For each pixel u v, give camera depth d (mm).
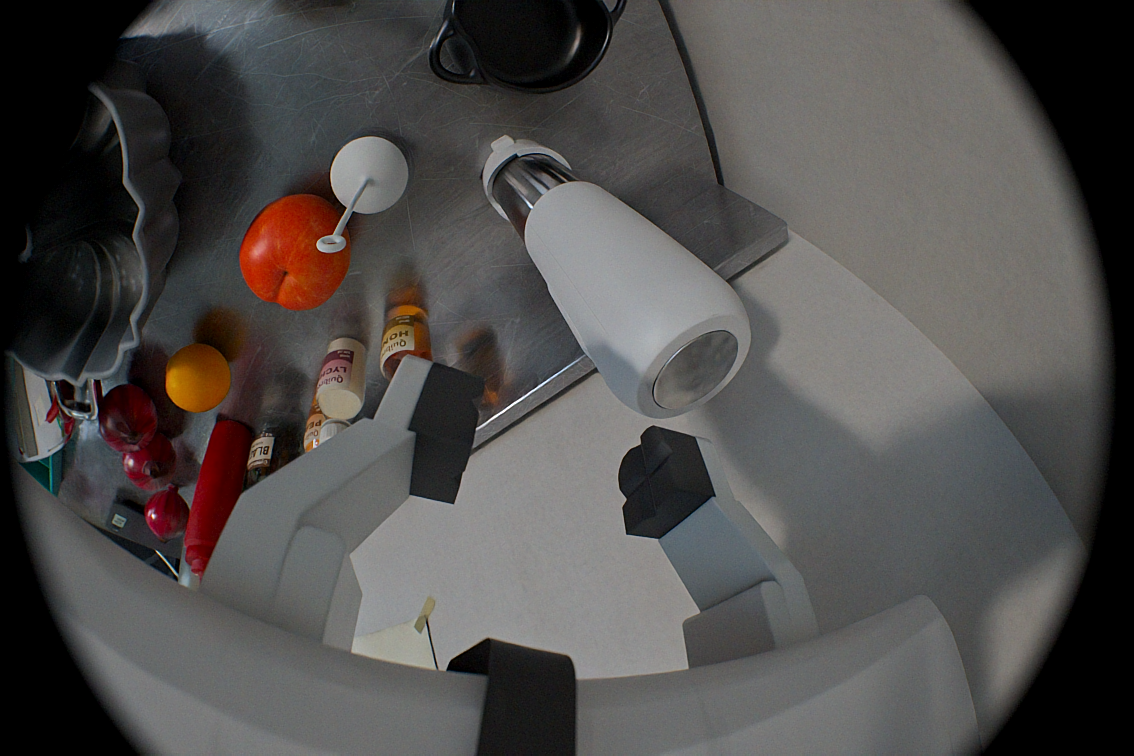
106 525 281
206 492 238
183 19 67
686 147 279
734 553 54
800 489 198
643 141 265
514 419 318
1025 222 66
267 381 298
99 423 164
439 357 365
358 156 162
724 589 56
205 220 174
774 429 226
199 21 76
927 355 180
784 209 282
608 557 242
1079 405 58
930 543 133
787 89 173
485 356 355
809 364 232
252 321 250
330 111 171
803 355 238
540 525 281
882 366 199
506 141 222
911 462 162
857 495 175
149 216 107
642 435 73
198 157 141
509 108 217
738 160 296
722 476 64
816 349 234
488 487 325
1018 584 79
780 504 201
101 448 225
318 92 157
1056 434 78
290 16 110
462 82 160
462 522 320
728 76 216
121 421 180
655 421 277
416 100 190
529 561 269
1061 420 73
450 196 253
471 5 147
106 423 167
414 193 240
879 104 115
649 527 65
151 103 80
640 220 126
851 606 146
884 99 110
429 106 197
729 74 213
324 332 292
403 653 271
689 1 174
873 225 185
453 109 204
